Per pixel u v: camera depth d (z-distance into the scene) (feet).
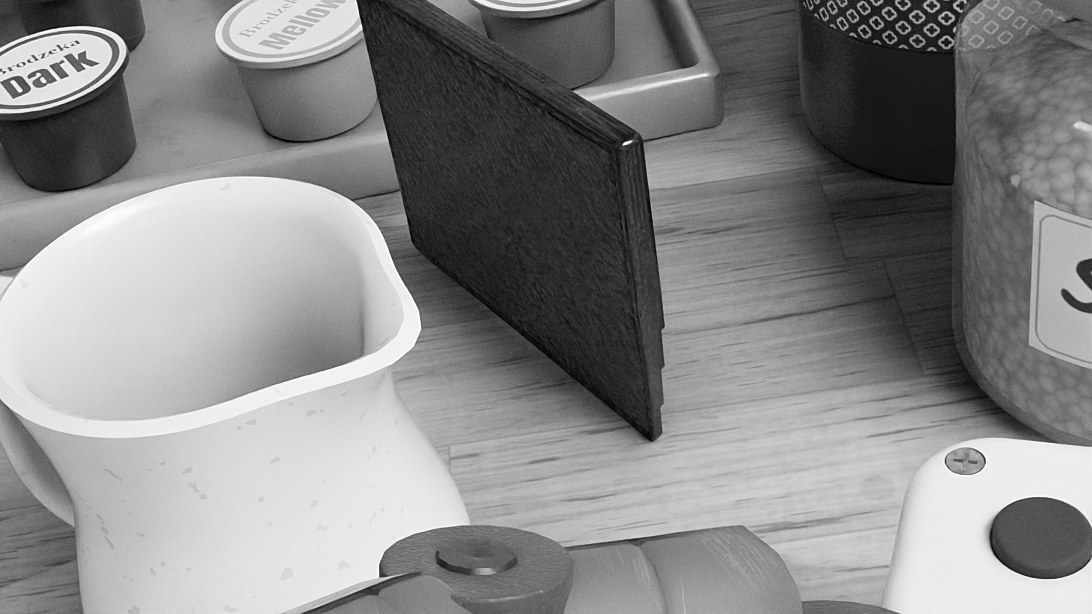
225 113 1.606
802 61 1.451
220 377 1.038
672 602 0.471
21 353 0.897
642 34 1.614
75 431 0.822
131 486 0.850
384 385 0.911
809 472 1.167
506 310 1.325
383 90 1.327
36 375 0.905
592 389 1.255
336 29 1.500
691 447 1.201
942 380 1.219
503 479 1.202
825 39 1.385
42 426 0.831
